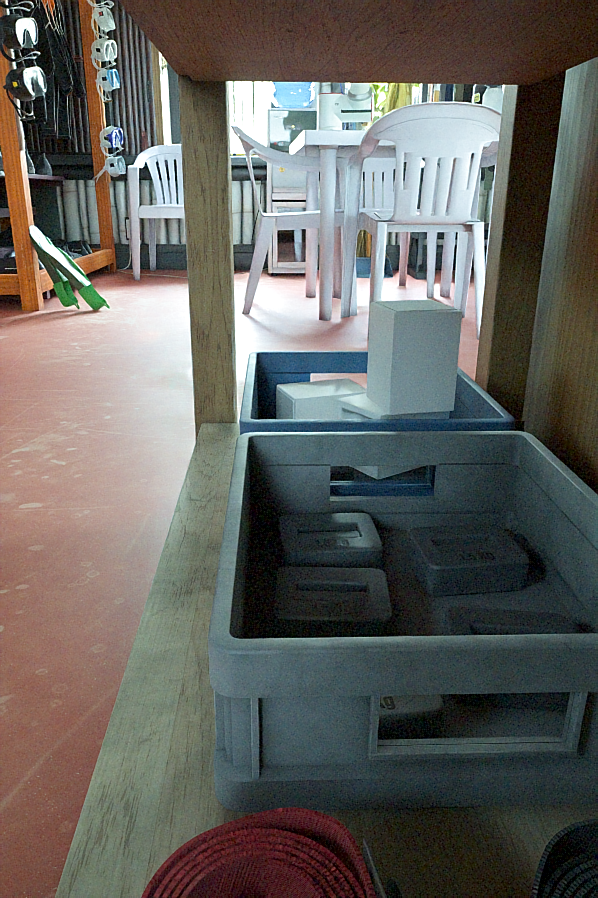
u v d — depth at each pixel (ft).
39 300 10.002
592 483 2.704
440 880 1.088
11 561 3.186
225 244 2.983
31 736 2.160
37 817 1.880
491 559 1.775
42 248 9.574
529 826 1.183
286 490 2.072
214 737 1.372
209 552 2.082
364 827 1.179
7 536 3.418
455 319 2.157
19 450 4.563
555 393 3.053
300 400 2.683
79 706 2.287
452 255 11.394
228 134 2.872
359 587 1.674
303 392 2.760
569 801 1.188
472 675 1.087
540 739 1.175
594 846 0.998
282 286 12.825
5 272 10.113
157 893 0.891
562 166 2.965
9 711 2.264
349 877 0.913
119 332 8.473
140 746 1.349
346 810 1.211
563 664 1.086
